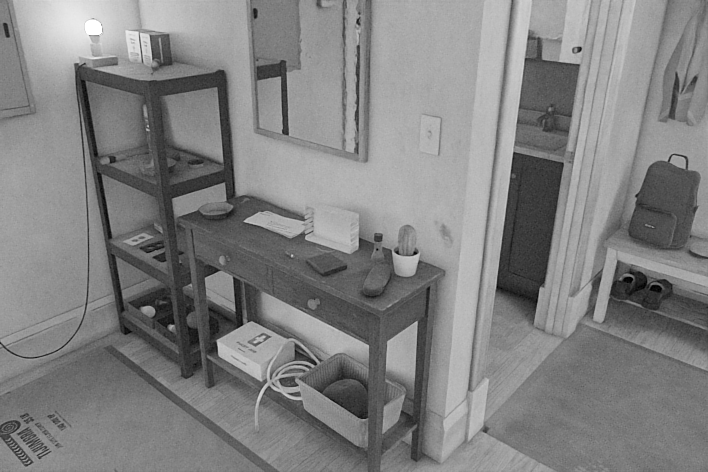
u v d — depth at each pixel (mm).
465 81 1689
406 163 1917
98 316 2882
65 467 2182
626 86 2681
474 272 2008
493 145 1853
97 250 2796
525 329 3052
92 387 2589
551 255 2884
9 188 2422
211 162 2567
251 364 2373
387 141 1940
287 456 2248
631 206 3201
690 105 2777
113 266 2837
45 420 2401
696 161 2928
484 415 2468
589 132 2584
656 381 2685
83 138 2597
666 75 2889
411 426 2151
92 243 2767
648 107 2995
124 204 2836
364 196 2083
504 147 1868
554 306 2948
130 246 2708
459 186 1811
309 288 1912
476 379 2236
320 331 2485
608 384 2661
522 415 2469
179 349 2607
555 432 2383
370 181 2043
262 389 2306
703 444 2336
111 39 2569
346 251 2023
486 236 1989
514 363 2792
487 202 1933
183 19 2443
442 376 2104
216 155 2584
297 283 1945
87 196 2554
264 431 2365
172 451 2261
